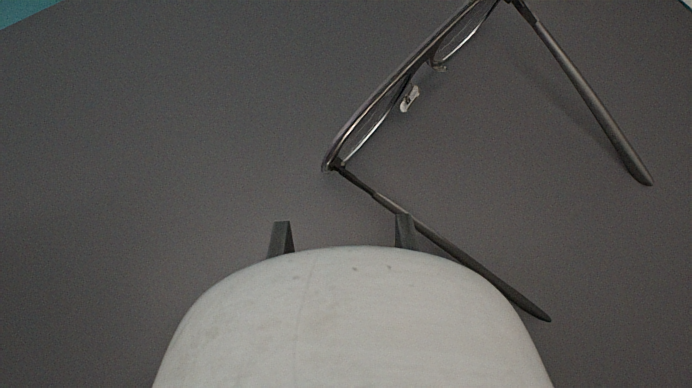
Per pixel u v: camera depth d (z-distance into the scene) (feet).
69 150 0.778
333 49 0.837
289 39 0.847
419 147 0.765
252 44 0.845
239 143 0.775
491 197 0.731
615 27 0.838
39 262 0.713
